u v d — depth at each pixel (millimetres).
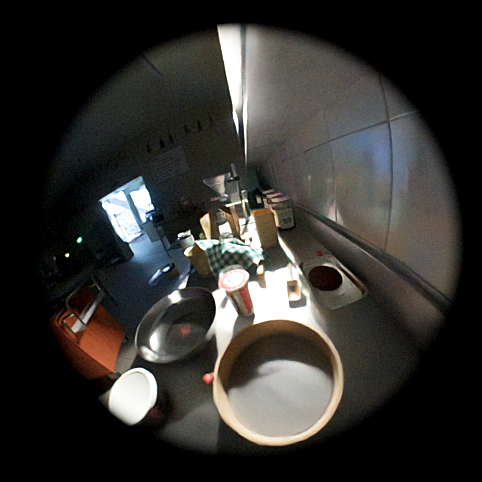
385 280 225
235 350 244
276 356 231
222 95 2281
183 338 307
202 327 330
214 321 283
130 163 2839
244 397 174
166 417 145
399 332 177
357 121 203
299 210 725
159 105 1920
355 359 177
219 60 1303
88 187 2976
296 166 635
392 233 209
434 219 119
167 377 219
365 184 252
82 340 648
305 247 557
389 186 190
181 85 1622
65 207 3154
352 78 143
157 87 1451
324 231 488
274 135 501
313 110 293
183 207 3373
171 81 1446
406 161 140
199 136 2701
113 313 1754
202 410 159
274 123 365
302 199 690
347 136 250
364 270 294
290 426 121
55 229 3213
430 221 127
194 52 1041
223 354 214
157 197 3244
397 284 192
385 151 172
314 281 370
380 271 238
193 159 2911
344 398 132
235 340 241
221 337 297
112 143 2335
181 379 215
